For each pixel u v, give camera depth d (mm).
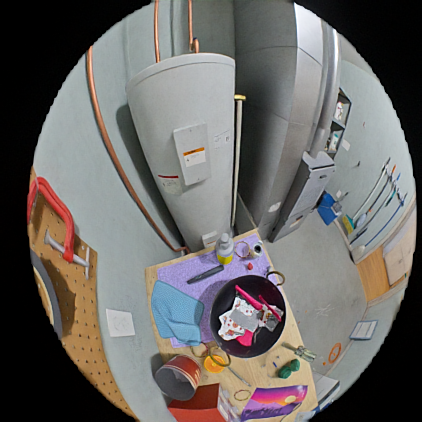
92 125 161
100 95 146
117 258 283
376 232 609
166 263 463
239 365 244
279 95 398
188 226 835
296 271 1221
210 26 244
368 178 676
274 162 650
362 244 909
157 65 168
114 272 246
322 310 879
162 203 1029
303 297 1036
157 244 692
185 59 184
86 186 176
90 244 171
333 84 237
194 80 253
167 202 708
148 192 726
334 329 658
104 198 268
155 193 878
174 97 273
